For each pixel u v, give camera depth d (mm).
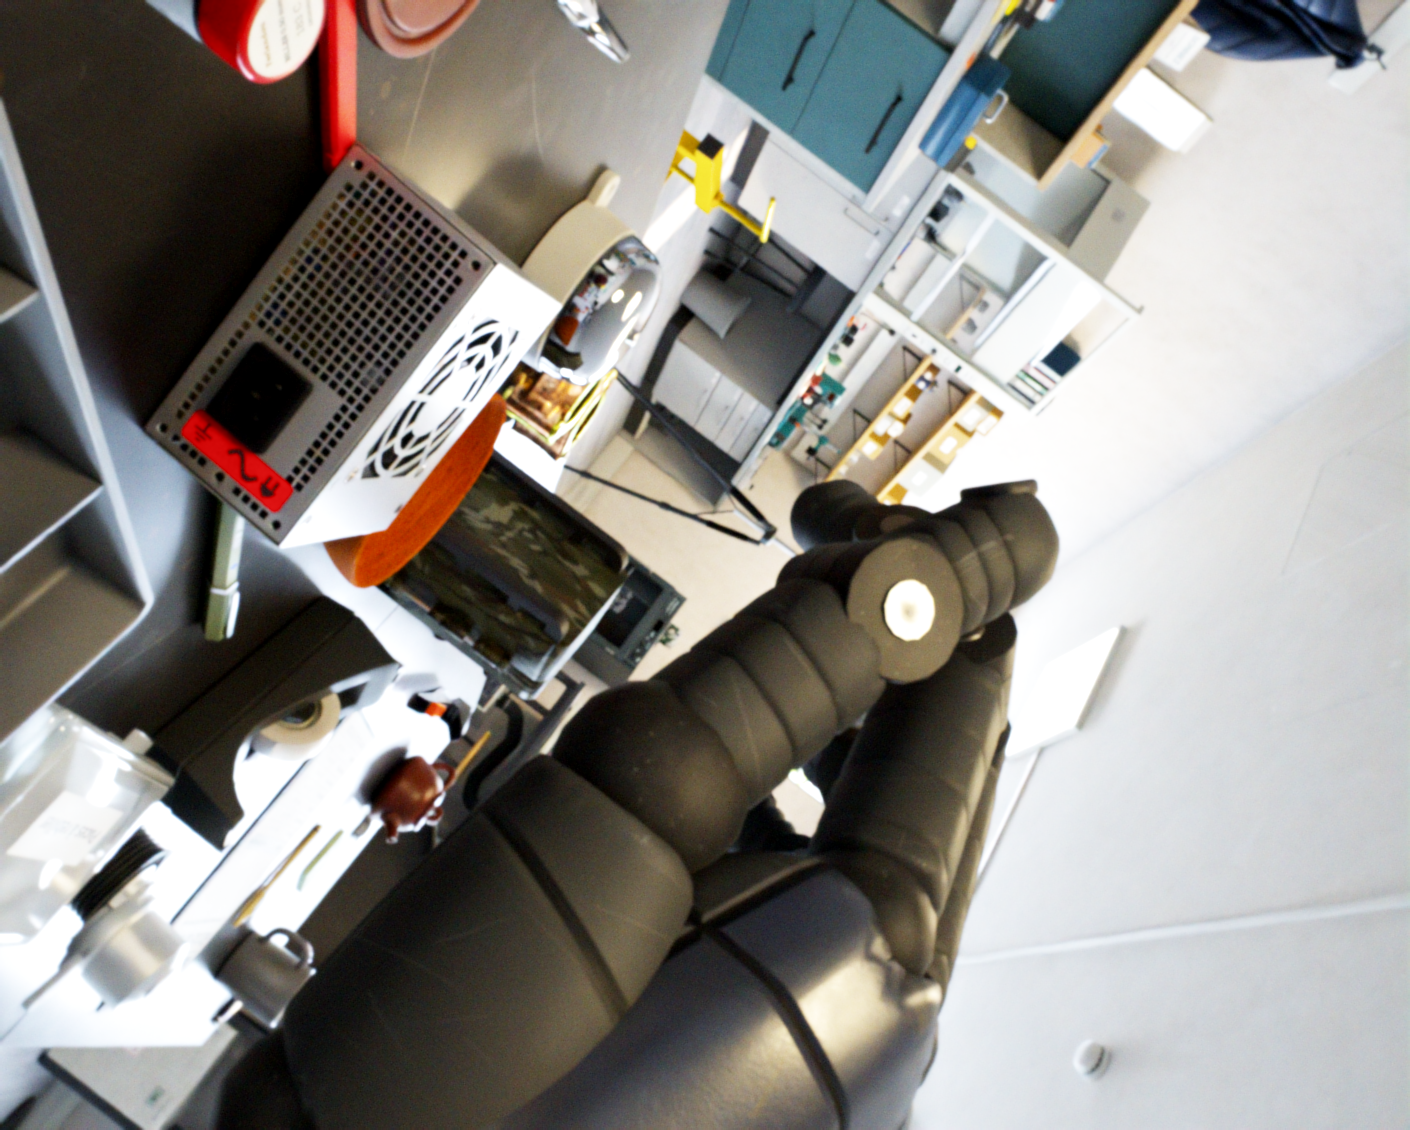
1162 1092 2703
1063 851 4027
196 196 323
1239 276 4494
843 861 119
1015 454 5937
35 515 305
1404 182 3895
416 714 1401
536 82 478
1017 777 4897
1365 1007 2316
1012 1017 3575
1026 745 4949
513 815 108
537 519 690
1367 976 2366
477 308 376
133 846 632
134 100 276
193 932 1027
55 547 375
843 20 2262
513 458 925
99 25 251
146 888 641
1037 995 3527
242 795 860
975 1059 3609
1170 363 4978
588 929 101
